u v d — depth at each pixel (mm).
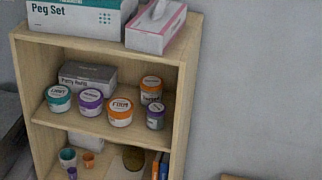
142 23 1102
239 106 1555
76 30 1153
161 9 1139
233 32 1377
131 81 1577
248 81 1479
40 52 1367
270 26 1329
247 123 1594
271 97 1495
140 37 1087
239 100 1538
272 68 1421
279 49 1371
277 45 1364
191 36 1204
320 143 1564
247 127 1606
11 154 1506
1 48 1676
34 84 1369
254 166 1723
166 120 1419
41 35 1162
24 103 1328
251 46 1391
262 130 1597
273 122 1560
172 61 1089
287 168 1685
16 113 1548
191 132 1693
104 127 1368
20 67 1248
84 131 1351
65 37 1158
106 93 1488
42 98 1453
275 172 1715
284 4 1270
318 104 1460
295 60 1379
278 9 1286
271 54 1390
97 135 1347
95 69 1505
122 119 1343
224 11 1339
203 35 1413
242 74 1467
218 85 1522
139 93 1540
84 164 1653
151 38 1077
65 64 1523
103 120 1398
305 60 1369
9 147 1481
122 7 1104
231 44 1406
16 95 1644
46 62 1430
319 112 1480
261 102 1519
